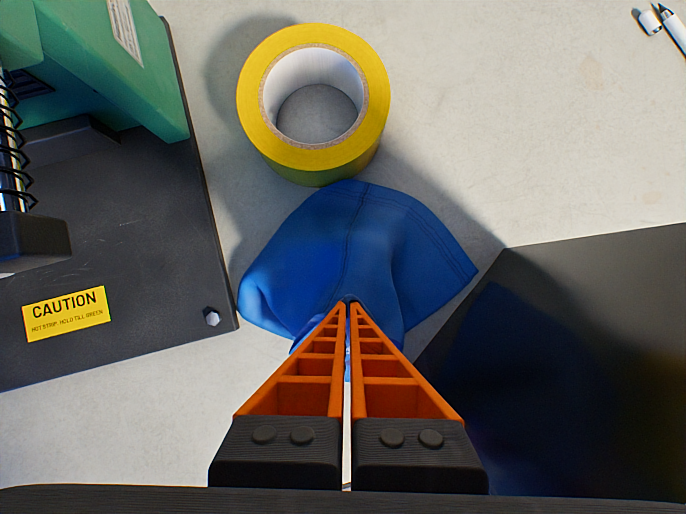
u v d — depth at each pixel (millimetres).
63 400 286
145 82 228
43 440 284
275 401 82
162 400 285
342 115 305
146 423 284
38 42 138
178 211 286
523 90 305
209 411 284
